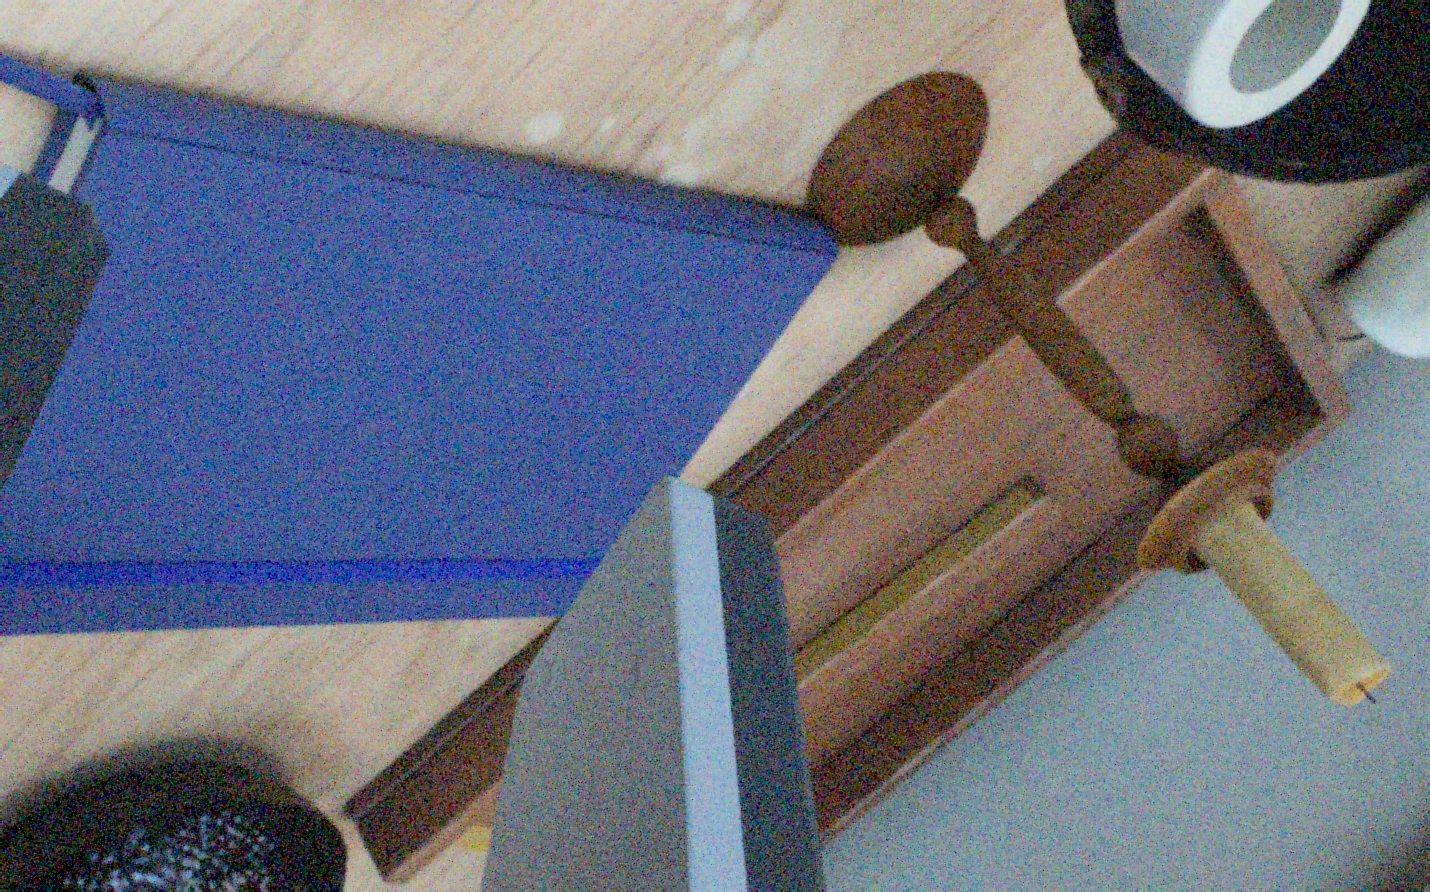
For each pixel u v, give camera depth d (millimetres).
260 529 461
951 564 681
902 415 567
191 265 387
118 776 532
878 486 632
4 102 357
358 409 448
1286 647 429
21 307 93
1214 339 684
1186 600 801
